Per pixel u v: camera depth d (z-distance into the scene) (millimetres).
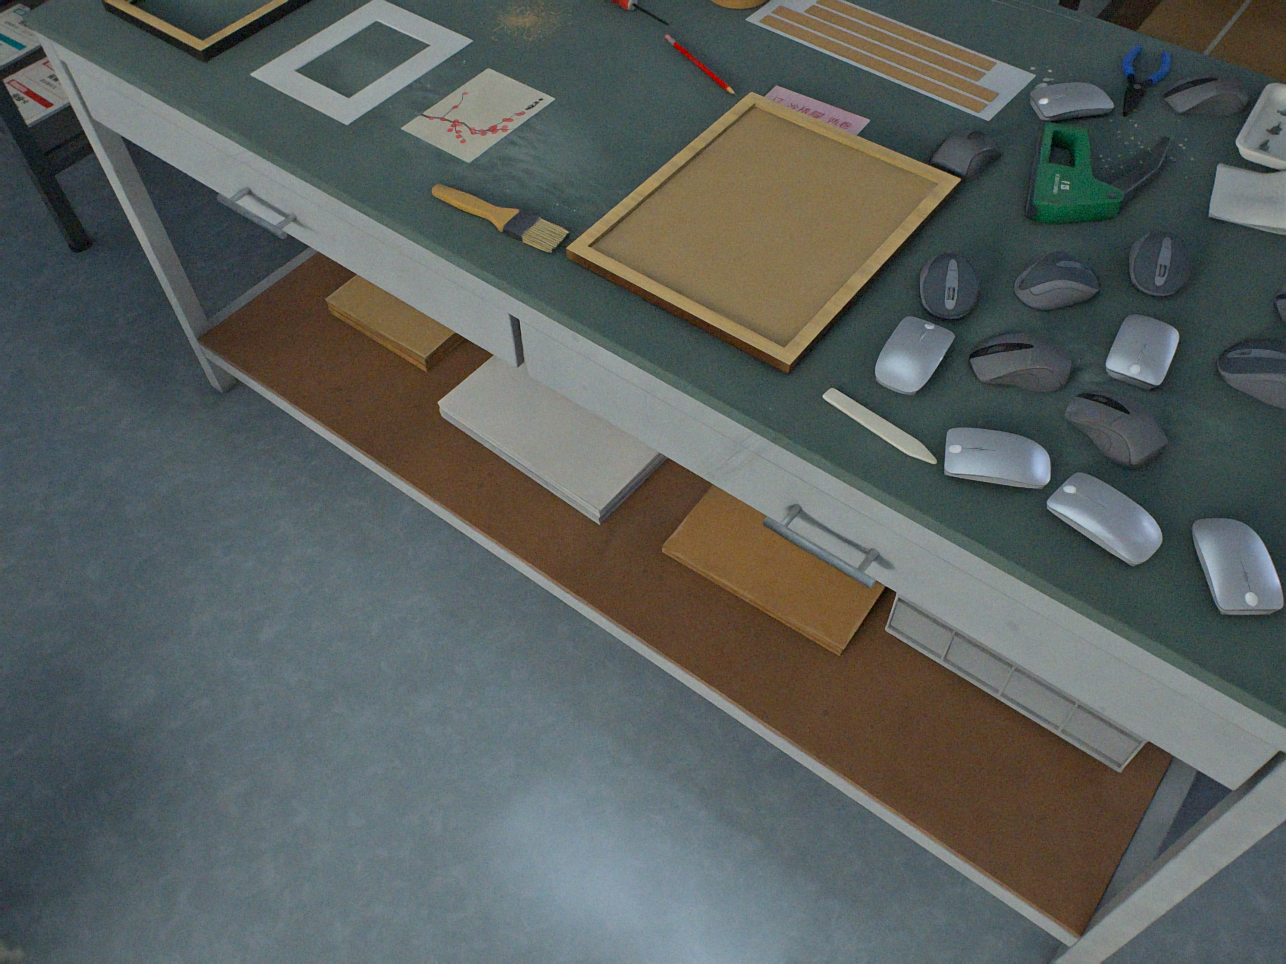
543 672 1947
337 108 1521
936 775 1644
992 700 1715
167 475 2231
